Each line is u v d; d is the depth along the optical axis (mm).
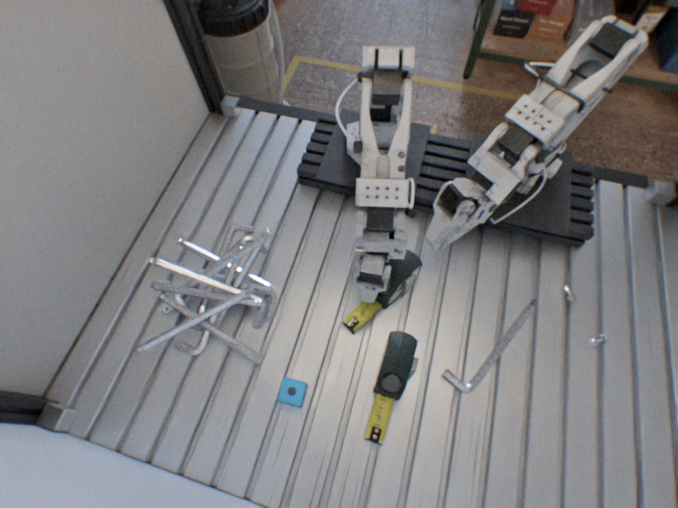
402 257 456
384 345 543
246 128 740
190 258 614
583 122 1805
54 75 432
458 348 538
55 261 494
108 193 554
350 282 600
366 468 476
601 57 422
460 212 452
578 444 480
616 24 407
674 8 1694
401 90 394
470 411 501
